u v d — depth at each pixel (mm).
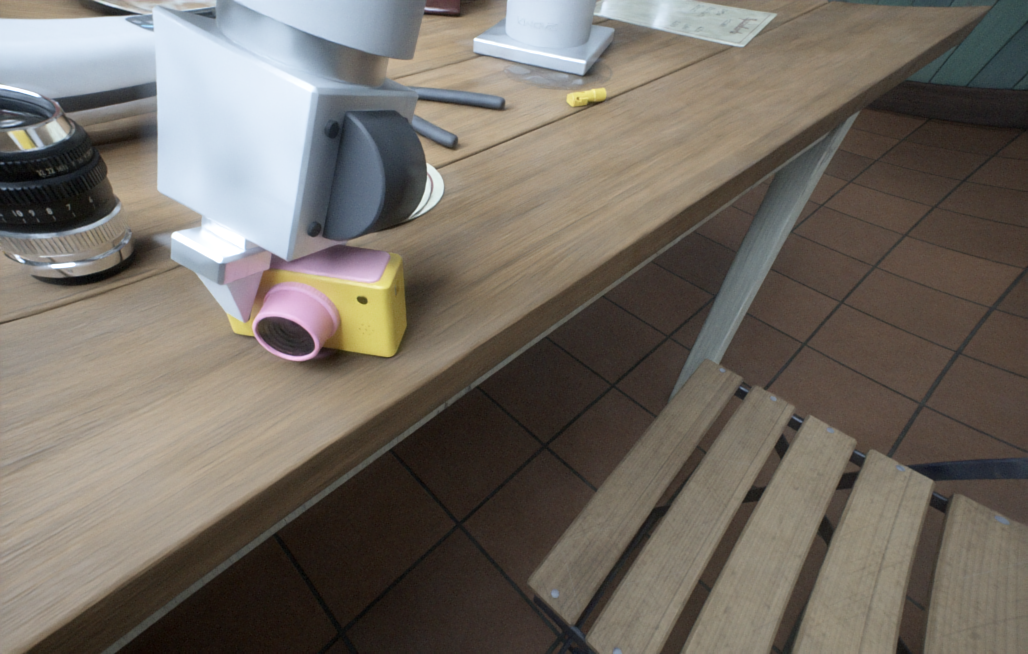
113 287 284
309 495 232
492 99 472
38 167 242
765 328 1420
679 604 476
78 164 254
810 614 483
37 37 339
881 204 1917
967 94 2355
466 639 850
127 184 350
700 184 404
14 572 187
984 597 516
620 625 461
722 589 489
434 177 384
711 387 659
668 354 1327
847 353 1372
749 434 612
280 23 176
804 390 1272
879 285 1583
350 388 244
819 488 570
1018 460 553
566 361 1286
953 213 1882
